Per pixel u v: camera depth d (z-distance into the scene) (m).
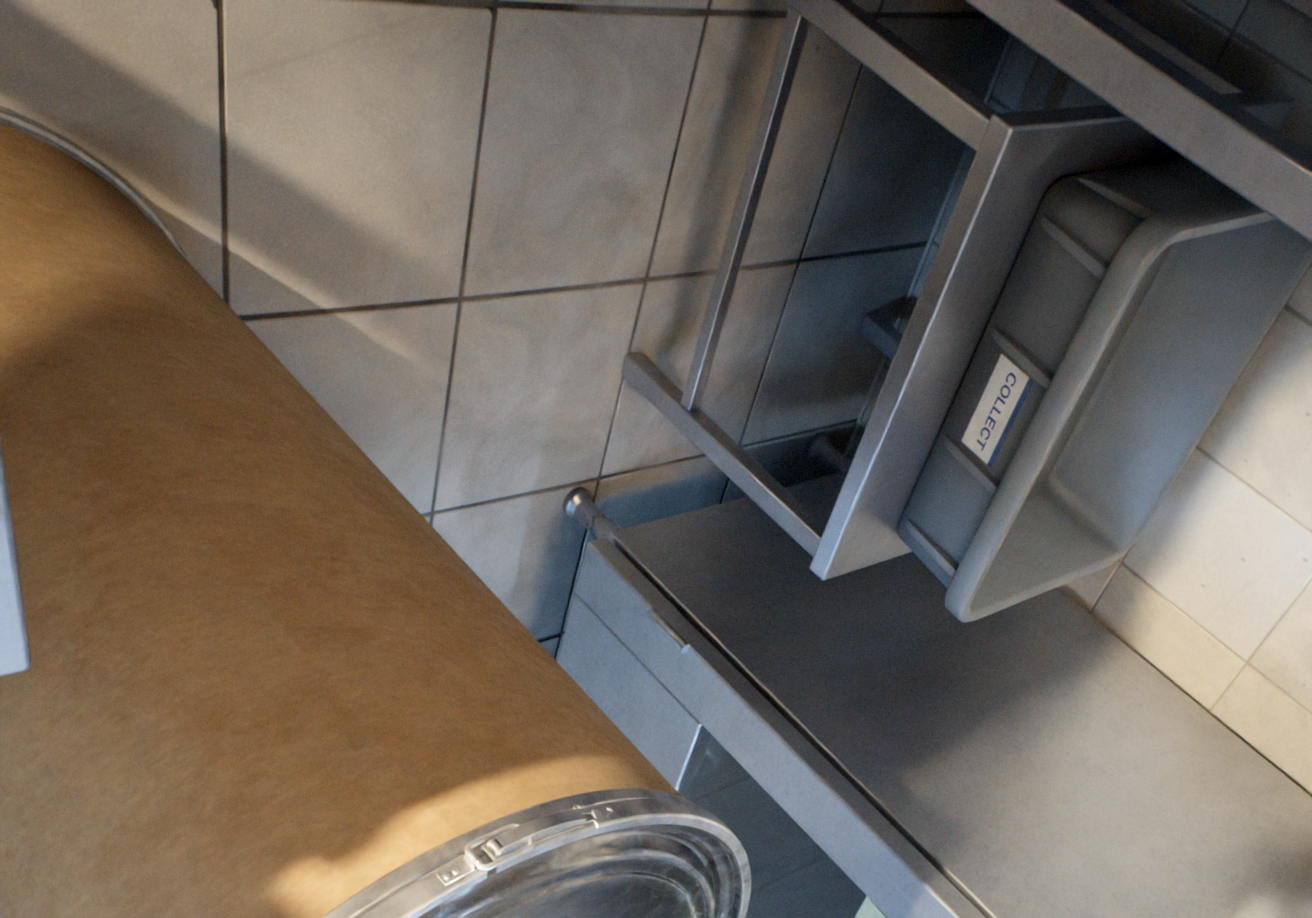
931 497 1.747
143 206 1.362
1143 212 1.464
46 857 0.885
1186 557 2.080
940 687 1.944
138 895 0.855
